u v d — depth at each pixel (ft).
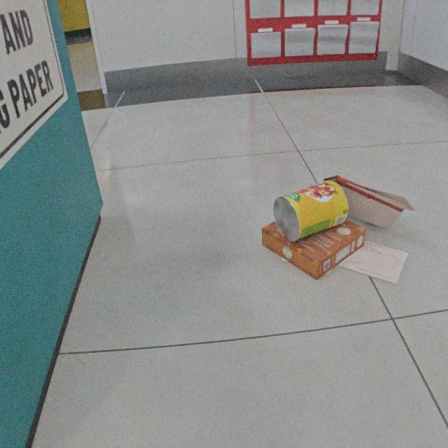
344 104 4.479
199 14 5.174
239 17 5.239
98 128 4.314
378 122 3.933
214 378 1.580
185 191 2.924
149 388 1.552
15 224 1.386
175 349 1.717
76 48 10.748
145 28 5.209
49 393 1.539
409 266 2.067
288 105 4.531
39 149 1.650
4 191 1.322
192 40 5.360
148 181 3.104
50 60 1.815
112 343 1.760
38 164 1.631
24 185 1.484
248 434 1.365
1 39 1.334
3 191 1.314
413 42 5.189
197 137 3.831
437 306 1.808
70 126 2.074
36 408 1.423
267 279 2.067
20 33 1.491
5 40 1.364
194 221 2.576
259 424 1.396
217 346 1.719
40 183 1.639
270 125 3.990
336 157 3.264
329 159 3.238
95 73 7.107
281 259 2.196
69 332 1.825
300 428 1.370
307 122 4.012
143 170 3.283
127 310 1.934
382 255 2.157
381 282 1.982
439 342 1.631
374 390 1.472
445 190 2.717
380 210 2.234
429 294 1.880
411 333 1.689
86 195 2.277
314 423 1.381
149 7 5.061
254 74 5.697
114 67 5.461
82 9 13.187
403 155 3.240
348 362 1.596
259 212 2.617
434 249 2.170
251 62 5.568
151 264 2.230
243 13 5.213
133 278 2.137
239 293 1.993
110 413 1.460
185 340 1.757
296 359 1.632
